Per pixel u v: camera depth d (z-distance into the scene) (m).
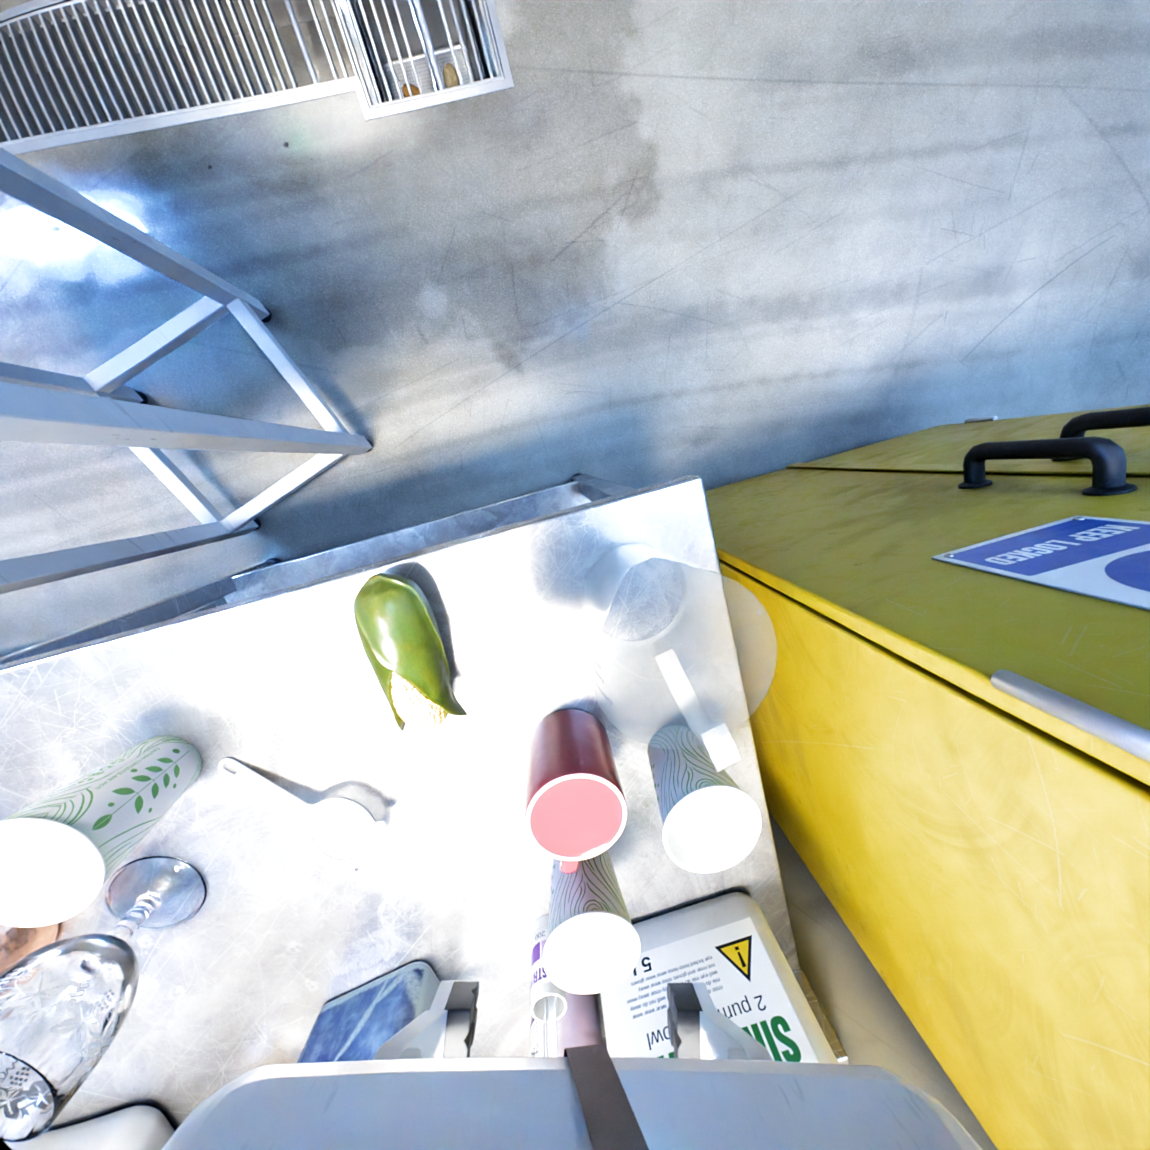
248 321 0.973
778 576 0.495
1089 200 1.239
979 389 1.319
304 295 1.090
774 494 0.899
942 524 0.514
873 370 1.274
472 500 1.235
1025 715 0.250
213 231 1.046
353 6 1.128
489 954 0.507
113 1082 0.487
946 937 0.378
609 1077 0.129
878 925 0.489
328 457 1.047
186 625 0.395
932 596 0.369
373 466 1.189
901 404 1.304
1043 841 0.262
